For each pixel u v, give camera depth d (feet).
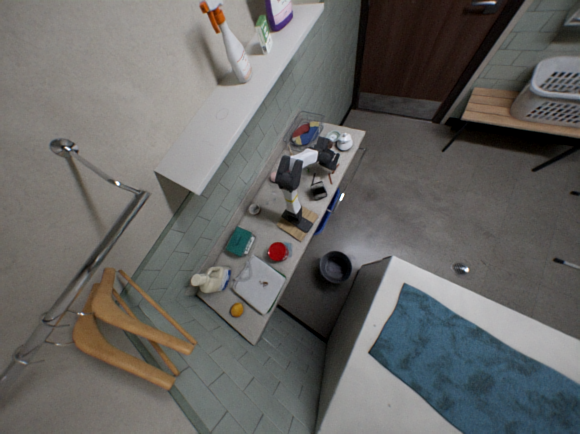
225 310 3.351
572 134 4.028
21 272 1.536
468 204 5.377
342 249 5.920
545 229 4.720
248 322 3.170
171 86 1.912
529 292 4.414
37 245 1.552
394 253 5.477
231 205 3.519
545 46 3.880
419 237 5.438
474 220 5.205
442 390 1.839
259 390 2.346
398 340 2.060
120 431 1.362
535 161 5.279
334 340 3.749
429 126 6.508
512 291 4.502
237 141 2.987
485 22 4.004
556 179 5.006
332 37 4.175
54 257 1.674
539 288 4.391
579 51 3.730
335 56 4.661
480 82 4.915
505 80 4.642
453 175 5.753
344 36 4.640
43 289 1.698
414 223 5.600
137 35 1.554
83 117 1.482
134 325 1.376
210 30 2.011
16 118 1.231
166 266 2.784
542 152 5.306
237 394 2.130
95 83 1.464
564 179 4.958
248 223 3.836
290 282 6.020
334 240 6.085
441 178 5.820
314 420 2.352
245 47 2.431
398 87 6.068
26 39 1.151
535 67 3.940
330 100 5.507
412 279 2.226
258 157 3.634
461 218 5.308
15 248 1.456
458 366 1.865
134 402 1.569
